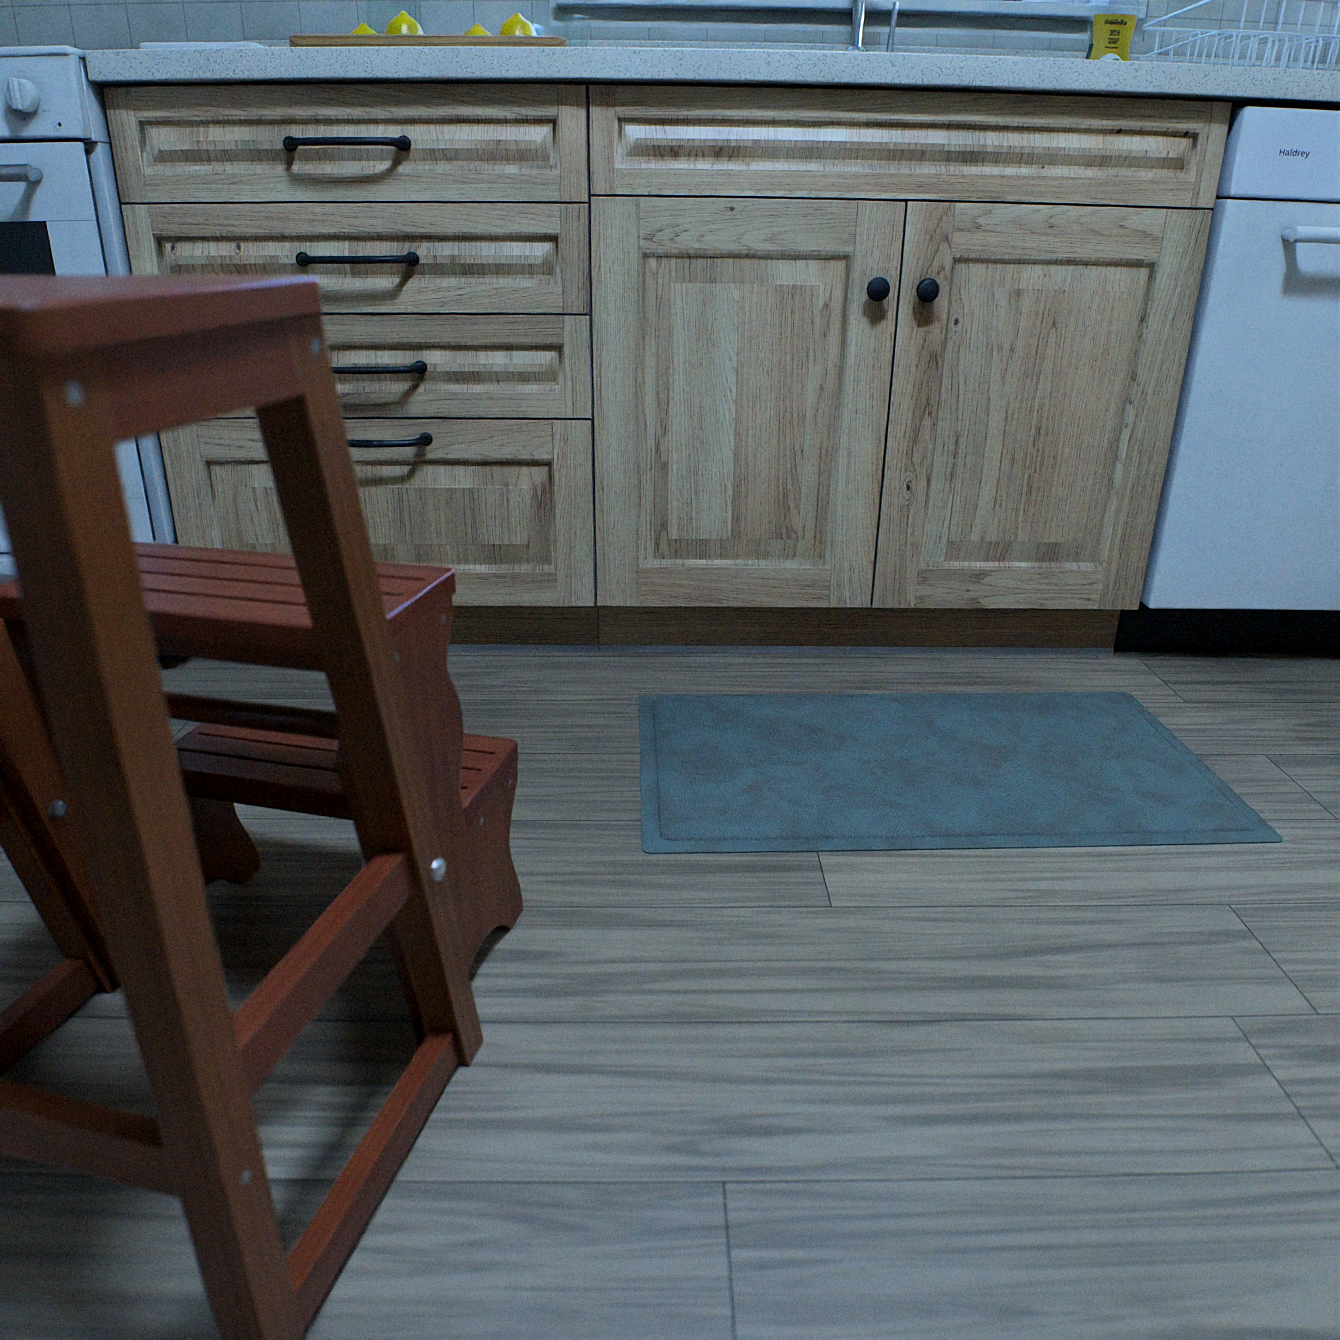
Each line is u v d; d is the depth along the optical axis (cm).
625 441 160.1
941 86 139.5
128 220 146.2
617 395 157.3
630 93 140.9
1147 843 125.3
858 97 141.4
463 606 177.5
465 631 179.3
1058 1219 77.2
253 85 139.6
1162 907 113.7
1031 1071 91.2
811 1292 71.7
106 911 49.3
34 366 38.4
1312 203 145.5
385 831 75.3
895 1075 90.7
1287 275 149.4
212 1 185.2
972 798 134.0
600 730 152.8
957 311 153.6
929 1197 79.0
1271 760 146.0
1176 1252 74.4
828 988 101.3
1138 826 127.9
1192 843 125.4
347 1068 90.7
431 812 86.5
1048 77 137.9
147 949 49.7
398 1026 95.7
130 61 135.5
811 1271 73.2
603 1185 79.9
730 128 143.4
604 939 108.0
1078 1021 97.1
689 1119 86.0
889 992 100.8
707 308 152.5
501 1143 83.5
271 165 144.4
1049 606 172.0
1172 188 146.4
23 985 99.6
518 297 151.4
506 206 146.4
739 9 187.9
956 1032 95.7
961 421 159.7
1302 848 124.8
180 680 167.7
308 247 148.6
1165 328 154.2
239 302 49.2
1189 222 148.2
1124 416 160.2
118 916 49.2
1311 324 152.2
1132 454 161.9
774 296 152.0
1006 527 166.5
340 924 67.9
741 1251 74.7
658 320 153.5
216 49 135.2
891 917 111.9
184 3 185.2
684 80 138.6
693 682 169.2
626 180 145.3
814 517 165.8
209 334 47.9
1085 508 165.4
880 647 181.3
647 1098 88.1
